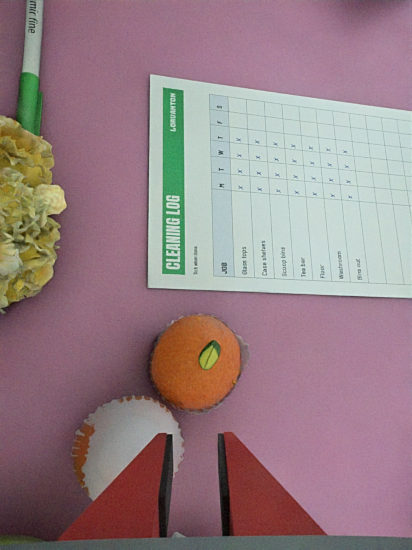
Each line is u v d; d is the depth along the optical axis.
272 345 0.266
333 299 0.284
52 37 0.289
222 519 0.123
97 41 0.295
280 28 0.334
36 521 0.216
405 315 0.293
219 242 0.275
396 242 0.304
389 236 0.304
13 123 0.227
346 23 0.350
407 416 0.274
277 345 0.267
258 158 0.297
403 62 0.353
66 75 0.284
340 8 0.353
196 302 0.263
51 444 0.226
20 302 0.241
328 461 0.255
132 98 0.290
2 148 0.220
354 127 0.323
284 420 0.256
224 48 0.318
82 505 0.222
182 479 0.235
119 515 0.113
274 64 0.324
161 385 0.217
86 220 0.261
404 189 0.318
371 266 0.295
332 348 0.275
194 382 0.211
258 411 0.254
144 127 0.286
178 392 0.213
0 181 0.202
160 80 0.296
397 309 0.292
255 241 0.280
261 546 0.075
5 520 0.213
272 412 0.256
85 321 0.246
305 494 0.247
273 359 0.264
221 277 0.269
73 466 0.207
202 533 0.231
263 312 0.271
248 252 0.277
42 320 0.241
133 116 0.287
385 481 0.260
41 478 0.221
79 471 0.198
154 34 0.307
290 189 0.297
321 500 0.249
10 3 0.288
